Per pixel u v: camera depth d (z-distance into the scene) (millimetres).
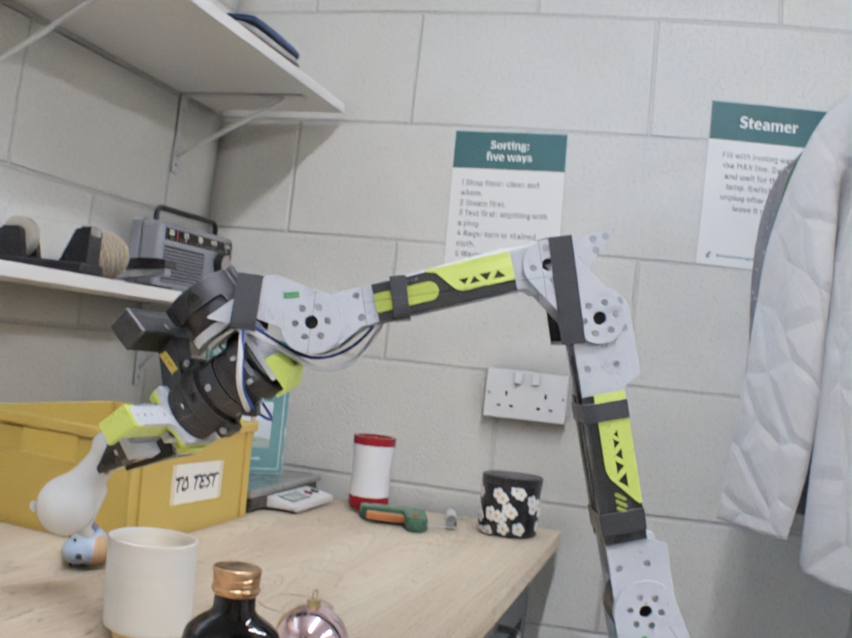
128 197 1657
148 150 1702
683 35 1720
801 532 1610
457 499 1773
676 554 1664
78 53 1469
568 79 1771
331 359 1854
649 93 1730
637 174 1727
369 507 1605
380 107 1863
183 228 1647
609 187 1739
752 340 1362
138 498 1184
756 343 1353
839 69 1643
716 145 1692
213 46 1469
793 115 1659
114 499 1169
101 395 1633
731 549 1640
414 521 1527
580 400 877
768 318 1340
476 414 1774
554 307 837
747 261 1665
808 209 1306
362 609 1041
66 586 967
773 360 1319
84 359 1576
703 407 1670
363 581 1171
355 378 1839
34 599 902
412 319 1818
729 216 1679
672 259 1701
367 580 1178
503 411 1728
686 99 1712
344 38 1893
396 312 834
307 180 1892
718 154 1690
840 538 1247
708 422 1666
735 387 1658
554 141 1769
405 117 1848
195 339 851
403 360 1817
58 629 825
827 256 1291
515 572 1312
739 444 1346
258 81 1660
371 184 1857
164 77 1685
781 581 1612
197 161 1875
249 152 1929
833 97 1643
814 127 1648
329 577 1171
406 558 1332
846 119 1301
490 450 1763
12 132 1342
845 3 1646
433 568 1287
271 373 842
